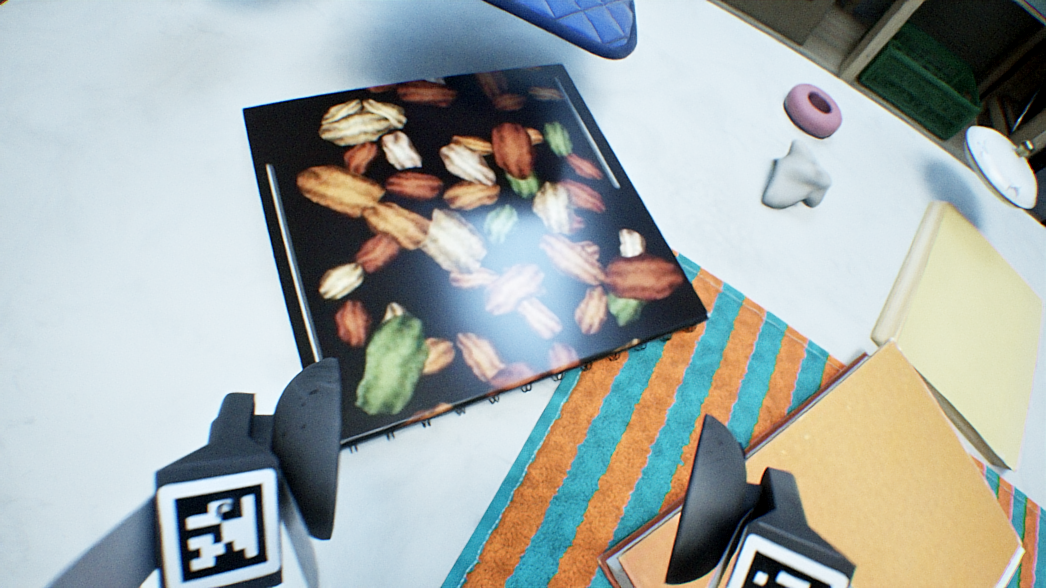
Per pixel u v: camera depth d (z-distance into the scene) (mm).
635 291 334
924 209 500
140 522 70
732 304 371
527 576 263
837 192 467
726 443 114
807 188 422
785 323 378
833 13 1862
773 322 375
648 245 353
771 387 351
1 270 252
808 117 477
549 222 342
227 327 278
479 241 323
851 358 387
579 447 299
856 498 297
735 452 114
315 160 321
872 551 285
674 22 513
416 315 293
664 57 481
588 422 307
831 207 455
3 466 216
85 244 273
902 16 1392
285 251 291
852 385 332
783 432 303
